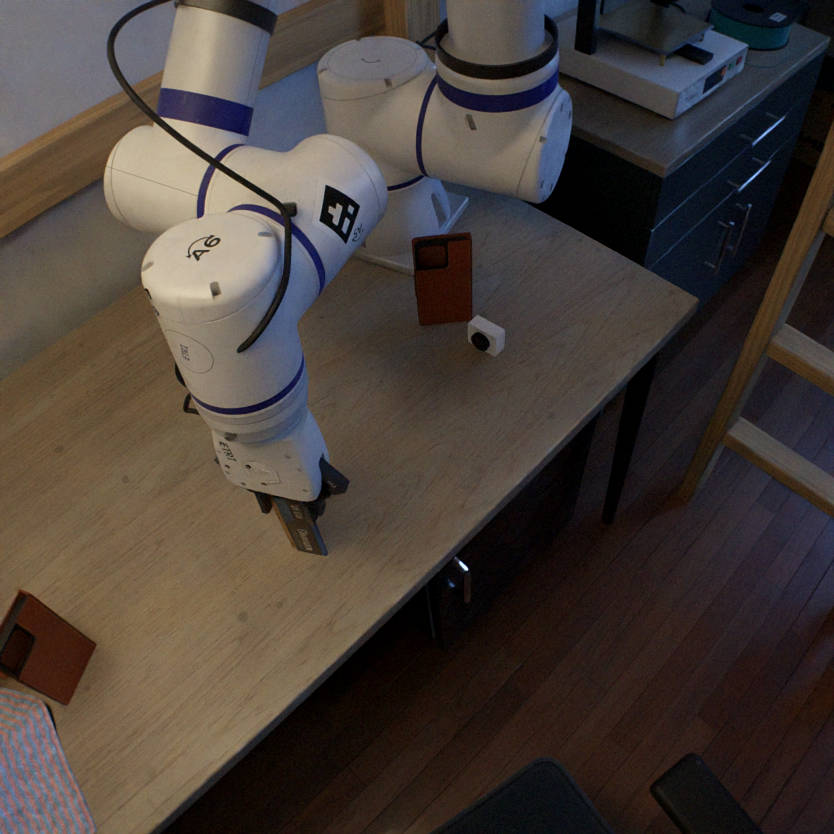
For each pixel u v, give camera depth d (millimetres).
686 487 1640
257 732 727
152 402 995
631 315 1051
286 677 761
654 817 1282
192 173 578
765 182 1743
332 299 1097
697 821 698
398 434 944
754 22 1422
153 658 777
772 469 1403
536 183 912
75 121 911
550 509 1450
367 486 900
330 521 873
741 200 1664
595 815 909
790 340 1208
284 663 771
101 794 688
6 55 806
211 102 578
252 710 741
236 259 480
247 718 736
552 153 931
